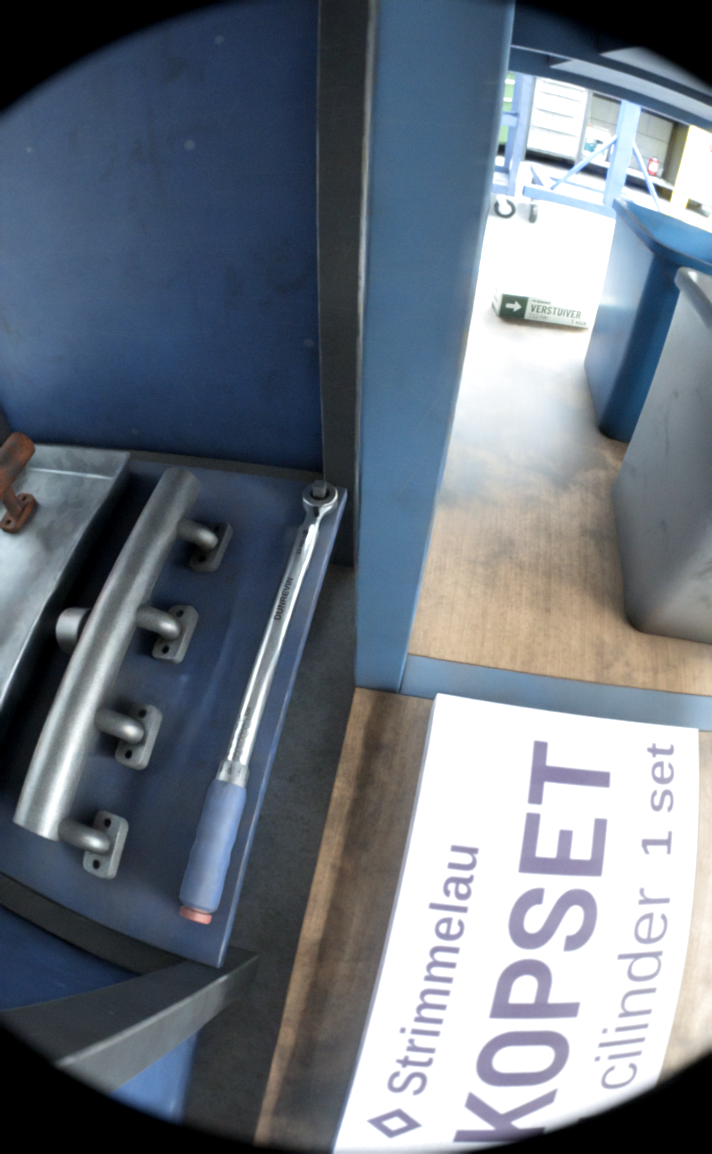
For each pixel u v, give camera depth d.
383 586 0.317
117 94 0.283
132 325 0.522
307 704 0.645
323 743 0.617
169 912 0.350
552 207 2.149
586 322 0.851
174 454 0.696
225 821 0.377
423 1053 0.244
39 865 0.355
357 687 0.451
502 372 0.741
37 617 0.459
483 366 0.747
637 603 0.474
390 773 0.407
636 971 0.272
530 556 0.540
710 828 0.367
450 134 0.114
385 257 0.155
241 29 0.237
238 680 0.483
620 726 0.396
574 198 1.725
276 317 0.498
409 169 0.127
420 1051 0.245
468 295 0.162
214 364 0.559
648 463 0.477
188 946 0.334
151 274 0.464
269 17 0.228
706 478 0.346
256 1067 0.368
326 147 0.308
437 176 0.127
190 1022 0.226
